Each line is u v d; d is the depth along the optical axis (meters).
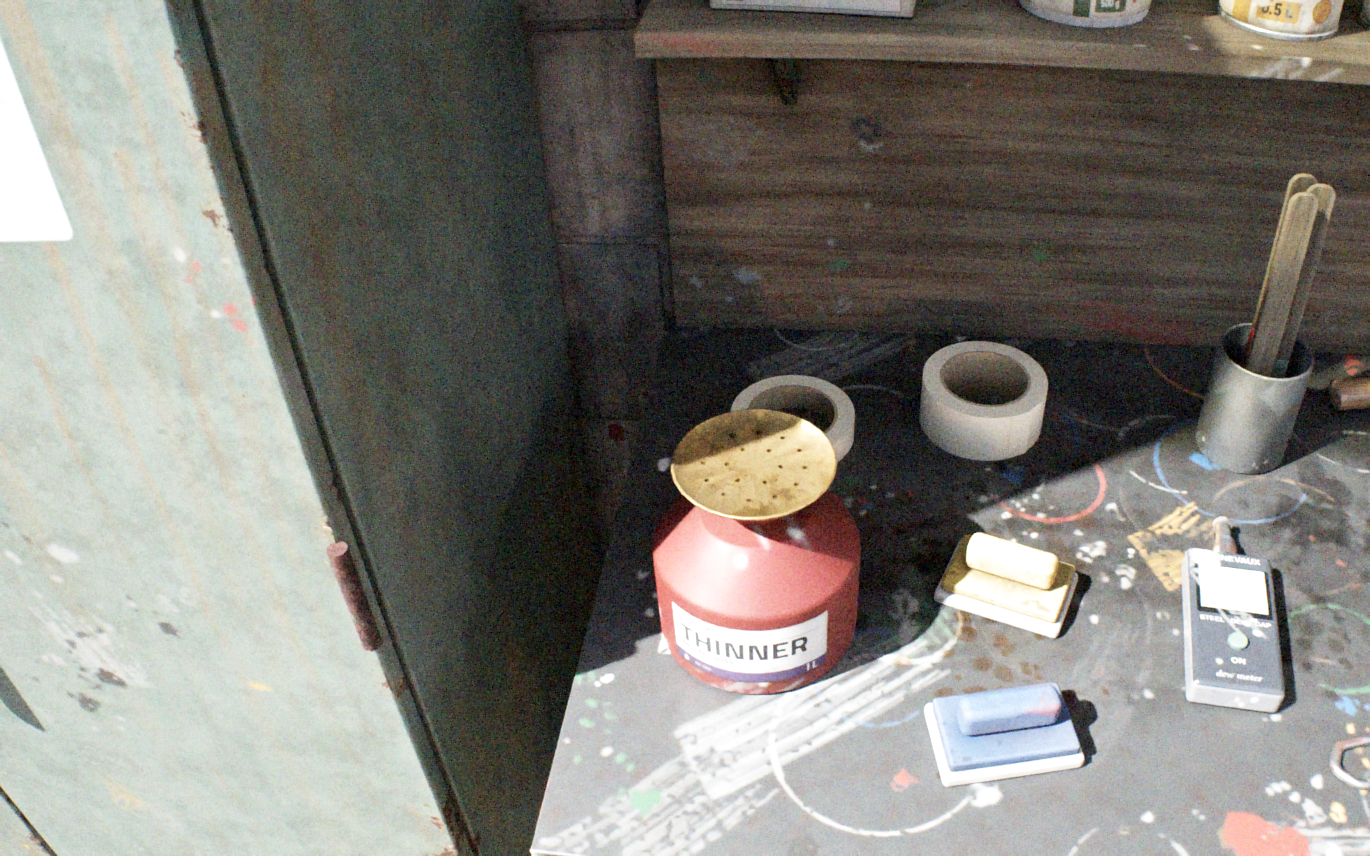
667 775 0.772
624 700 0.823
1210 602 0.825
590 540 1.374
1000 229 1.064
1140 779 0.742
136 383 0.633
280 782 0.901
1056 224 1.052
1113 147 0.994
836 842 0.724
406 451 0.793
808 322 1.159
